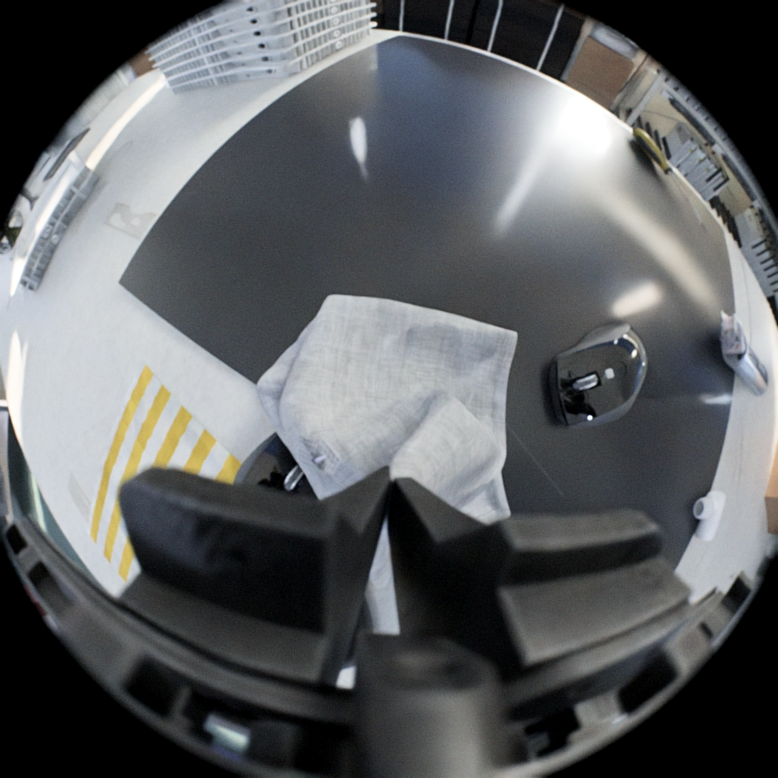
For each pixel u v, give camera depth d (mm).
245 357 234
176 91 273
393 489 89
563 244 246
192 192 251
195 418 232
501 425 221
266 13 114
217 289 239
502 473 227
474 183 251
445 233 245
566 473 227
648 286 245
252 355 234
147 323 240
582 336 238
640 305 242
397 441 148
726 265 257
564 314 240
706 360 239
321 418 160
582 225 249
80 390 233
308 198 248
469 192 250
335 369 196
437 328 223
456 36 815
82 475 223
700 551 218
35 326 241
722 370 238
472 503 217
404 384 218
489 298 240
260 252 243
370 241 244
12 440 892
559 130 266
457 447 127
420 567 55
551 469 228
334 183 250
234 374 236
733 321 199
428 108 263
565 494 226
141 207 255
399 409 152
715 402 234
